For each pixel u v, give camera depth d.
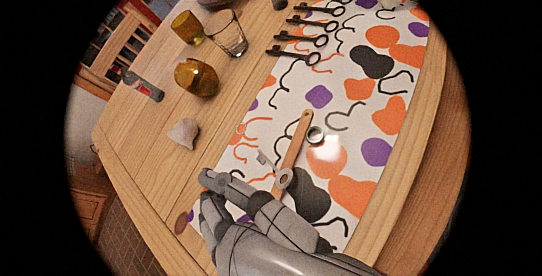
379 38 0.297
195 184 0.355
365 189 0.234
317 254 0.088
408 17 0.286
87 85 1.522
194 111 0.431
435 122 0.471
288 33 0.393
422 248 0.389
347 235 0.224
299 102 0.319
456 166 0.412
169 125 0.454
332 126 0.281
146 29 1.794
